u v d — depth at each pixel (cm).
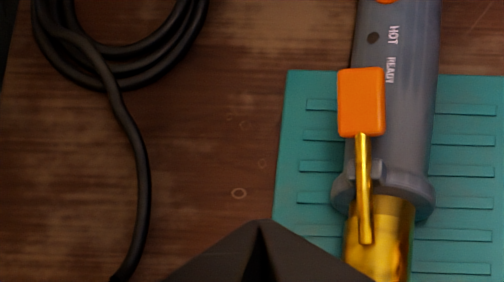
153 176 50.5
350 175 45.2
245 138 51.2
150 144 51.1
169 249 49.4
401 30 48.8
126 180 50.5
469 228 49.4
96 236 49.5
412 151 47.1
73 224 49.7
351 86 45.2
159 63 51.8
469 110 51.2
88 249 49.3
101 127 51.3
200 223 49.8
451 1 53.7
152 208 50.0
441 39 53.0
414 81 48.2
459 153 50.6
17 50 52.7
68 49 52.1
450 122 51.1
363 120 45.0
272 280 15.8
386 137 46.9
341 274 14.9
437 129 51.0
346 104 45.2
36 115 51.5
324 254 15.6
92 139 51.1
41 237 49.5
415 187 46.2
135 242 48.9
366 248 45.2
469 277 48.6
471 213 49.6
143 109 51.7
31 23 53.2
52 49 52.0
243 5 53.6
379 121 44.9
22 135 51.2
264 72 52.4
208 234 49.6
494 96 51.6
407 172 46.2
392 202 46.3
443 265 48.7
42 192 50.2
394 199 46.4
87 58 51.9
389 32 48.7
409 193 46.3
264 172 50.6
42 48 52.1
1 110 51.6
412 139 47.3
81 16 53.3
